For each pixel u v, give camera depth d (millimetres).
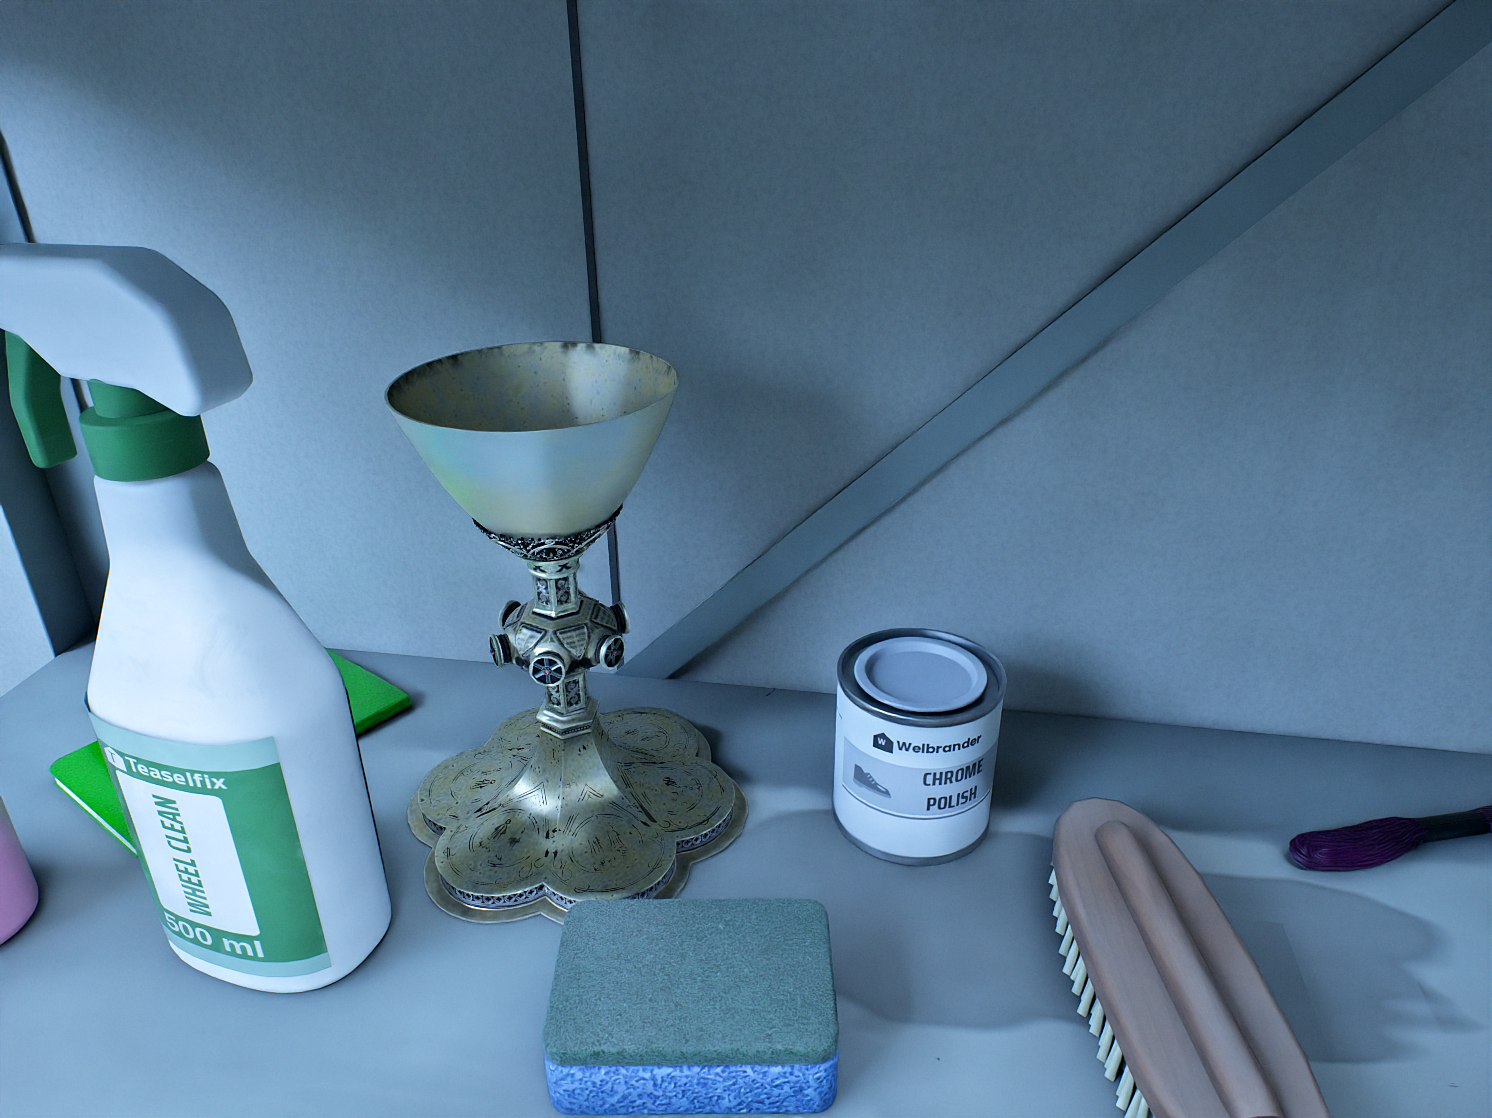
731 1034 340
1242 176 419
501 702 560
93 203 517
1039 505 502
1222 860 451
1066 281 455
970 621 536
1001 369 469
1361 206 423
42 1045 378
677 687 570
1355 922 421
